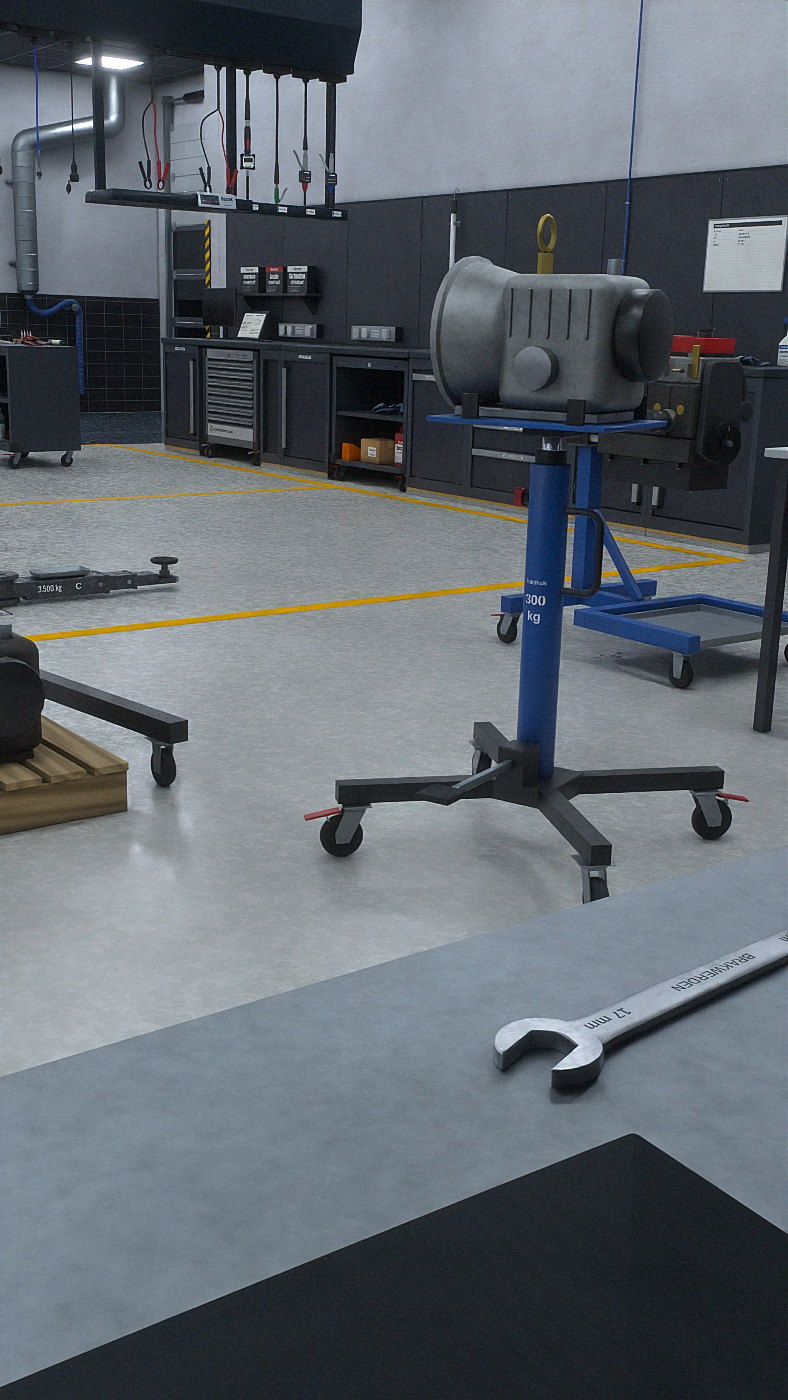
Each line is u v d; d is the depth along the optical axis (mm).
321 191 11889
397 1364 204
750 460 7868
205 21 9072
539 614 3222
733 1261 228
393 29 10884
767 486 7946
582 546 5646
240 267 12997
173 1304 366
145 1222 398
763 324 8486
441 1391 199
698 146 8732
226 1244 390
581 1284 221
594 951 577
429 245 10835
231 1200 409
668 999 526
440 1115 455
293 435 11488
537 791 3260
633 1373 203
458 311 3074
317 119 11804
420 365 10061
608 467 5389
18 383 11103
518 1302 217
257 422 11900
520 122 9924
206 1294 370
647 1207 241
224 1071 478
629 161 9183
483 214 10311
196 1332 209
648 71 8969
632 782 3394
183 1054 488
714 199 8658
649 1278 223
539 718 3282
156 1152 431
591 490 5587
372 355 10476
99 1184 415
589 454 5551
